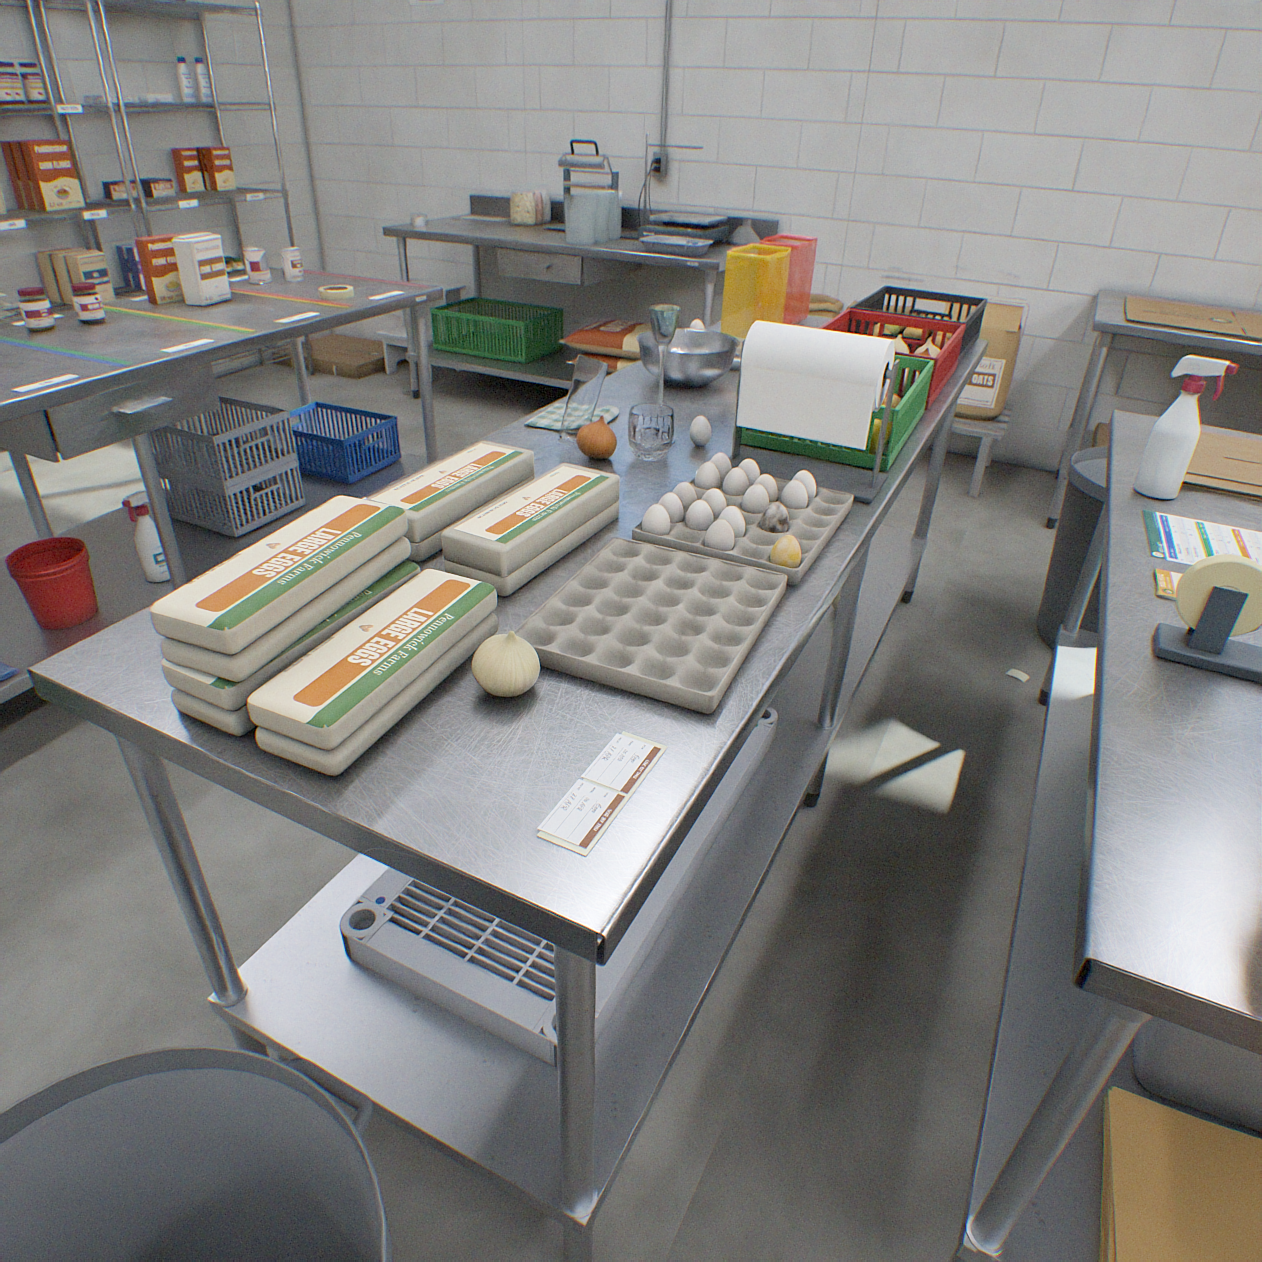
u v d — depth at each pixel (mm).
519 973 1300
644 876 731
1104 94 3308
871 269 4027
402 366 5292
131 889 1791
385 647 889
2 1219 849
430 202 4934
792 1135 1402
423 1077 1217
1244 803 881
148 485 2194
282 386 4881
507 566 1101
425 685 917
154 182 4130
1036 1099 1209
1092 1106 1201
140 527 2333
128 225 4288
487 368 4406
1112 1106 1161
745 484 1376
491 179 4693
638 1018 1309
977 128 3564
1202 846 827
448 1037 1272
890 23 3525
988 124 3538
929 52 3511
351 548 939
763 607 1073
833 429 1401
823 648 2221
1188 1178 1076
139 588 2381
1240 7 2993
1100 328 3046
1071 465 2515
